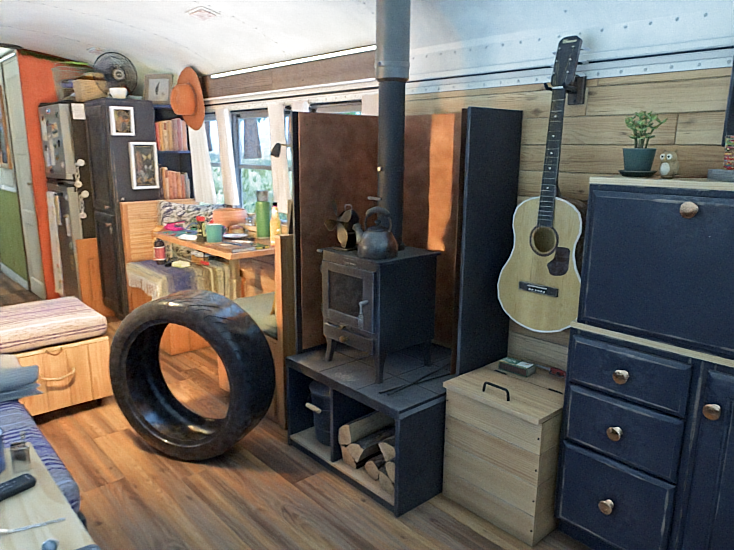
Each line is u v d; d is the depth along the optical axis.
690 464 1.538
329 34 2.657
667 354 1.542
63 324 2.618
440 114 2.316
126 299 3.922
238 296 3.368
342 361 2.340
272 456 2.383
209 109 3.806
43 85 4.296
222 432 2.231
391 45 2.039
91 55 4.111
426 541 1.875
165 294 3.419
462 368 2.095
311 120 2.224
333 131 2.302
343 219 2.167
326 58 2.792
